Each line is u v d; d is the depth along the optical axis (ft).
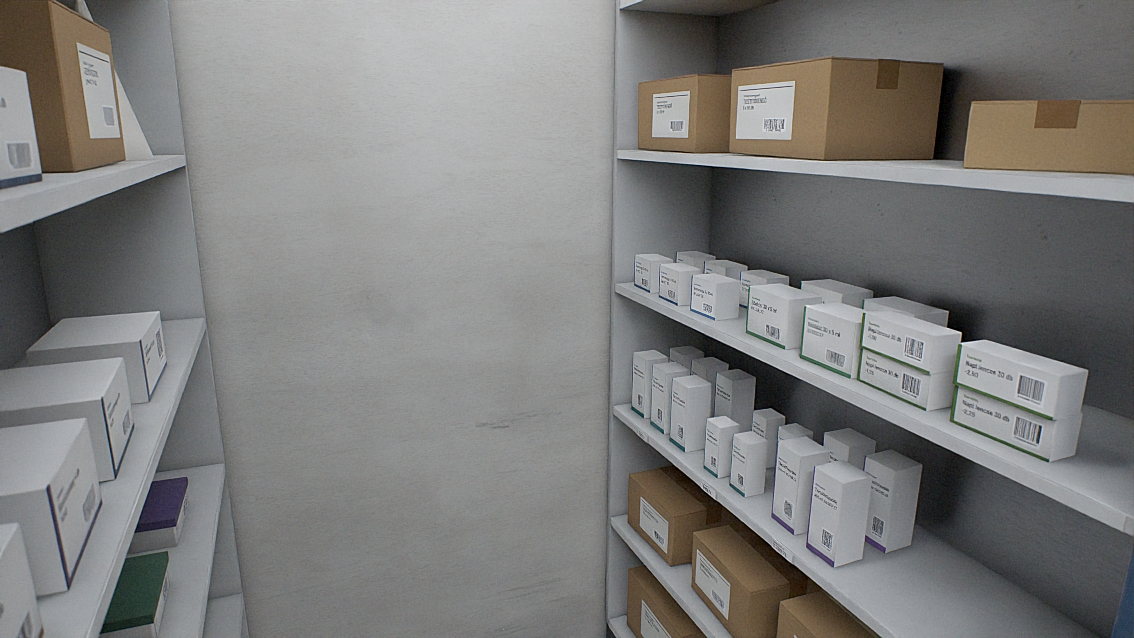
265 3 5.047
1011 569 4.101
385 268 5.800
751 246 6.166
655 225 6.527
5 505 2.000
